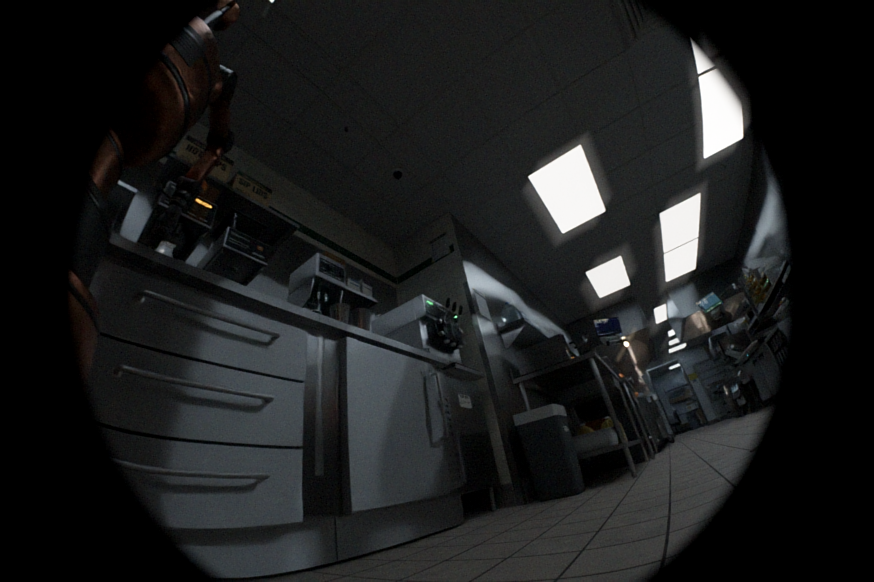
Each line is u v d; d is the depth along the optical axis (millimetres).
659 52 2156
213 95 914
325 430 1143
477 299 2875
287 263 2341
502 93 2390
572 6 1871
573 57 2190
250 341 1026
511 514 1603
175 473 647
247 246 1485
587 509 1222
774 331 2963
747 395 5056
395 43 1985
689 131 2851
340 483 1090
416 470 1346
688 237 4474
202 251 1814
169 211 1037
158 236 1172
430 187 3085
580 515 1130
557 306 5775
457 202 3301
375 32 1907
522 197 3374
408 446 1375
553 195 3400
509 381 2627
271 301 1137
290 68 2001
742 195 3788
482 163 2936
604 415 3461
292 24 1769
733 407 5907
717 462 1287
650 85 2416
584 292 5470
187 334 866
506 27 1977
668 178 3388
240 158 2383
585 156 3001
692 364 9847
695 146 3021
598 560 565
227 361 933
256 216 2025
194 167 1125
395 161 2781
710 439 2998
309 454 1048
